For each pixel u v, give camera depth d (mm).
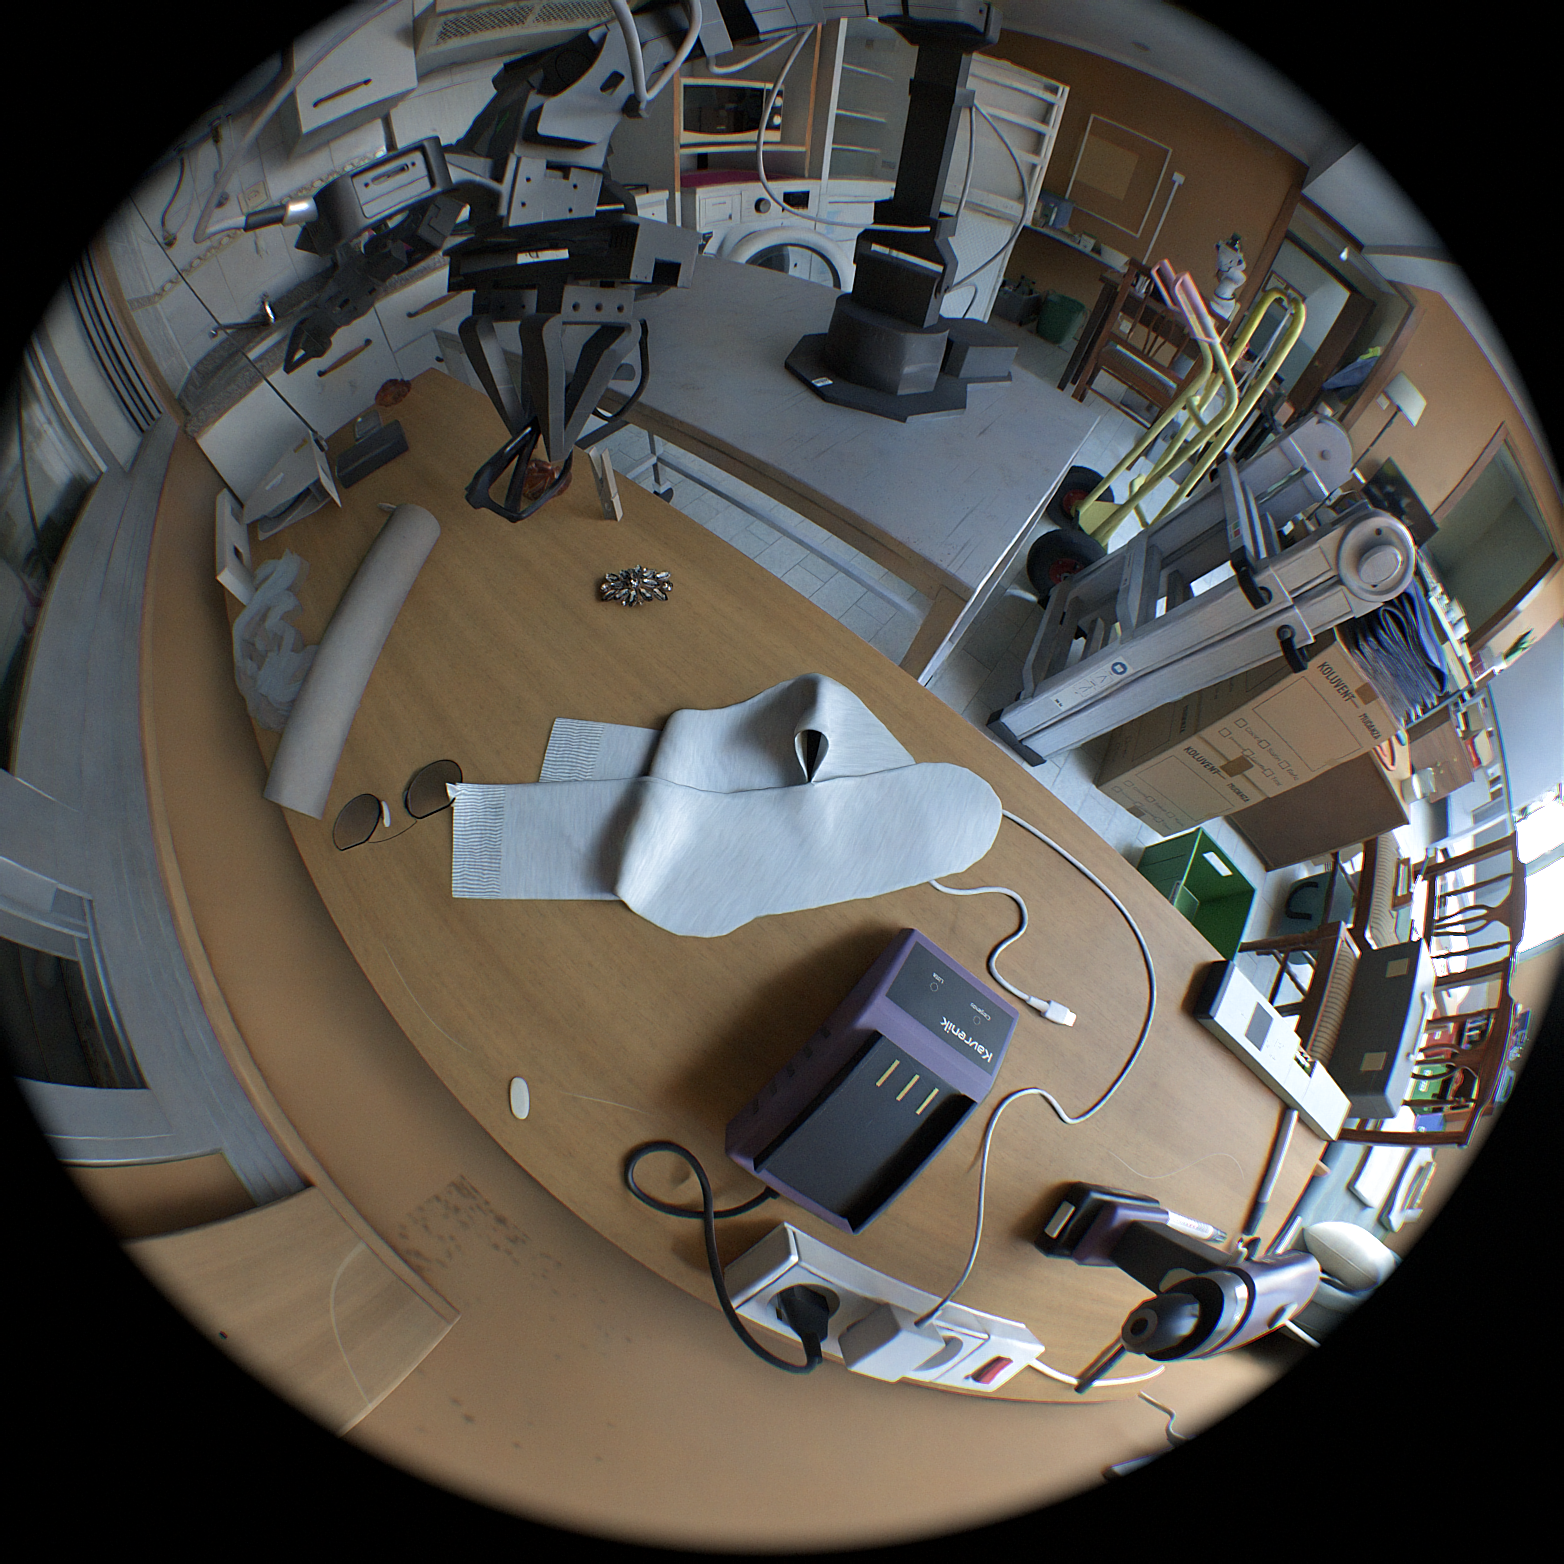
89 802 89
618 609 361
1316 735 562
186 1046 83
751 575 379
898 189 274
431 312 732
